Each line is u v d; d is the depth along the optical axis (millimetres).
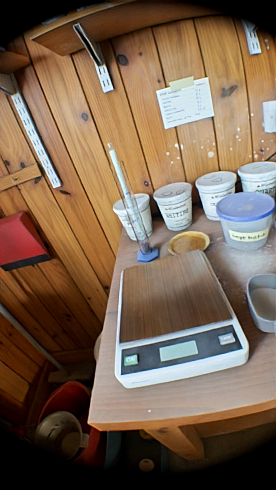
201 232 555
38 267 880
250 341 299
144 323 330
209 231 572
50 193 707
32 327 1109
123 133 611
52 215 751
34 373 1075
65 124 594
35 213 746
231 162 656
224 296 338
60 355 1235
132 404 270
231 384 258
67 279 915
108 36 450
